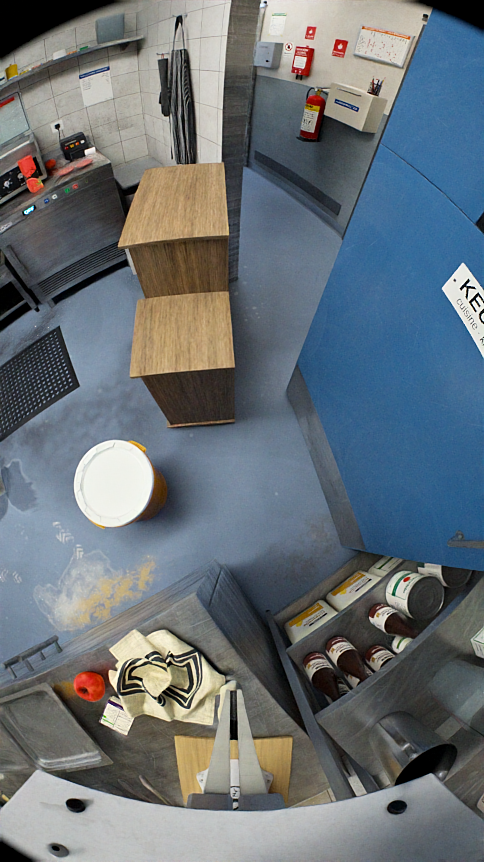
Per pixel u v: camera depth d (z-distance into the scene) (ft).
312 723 1.512
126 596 4.289
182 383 3.540
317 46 2.375
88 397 5.095
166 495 4.758
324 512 5.028
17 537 4.243
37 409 4.878
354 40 1.780
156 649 1.647
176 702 1.564
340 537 4.784
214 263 3.053
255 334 5.810
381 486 3.047
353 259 2.252
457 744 1.239
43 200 3.051
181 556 4.583
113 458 3.752
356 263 2.237
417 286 1.697
